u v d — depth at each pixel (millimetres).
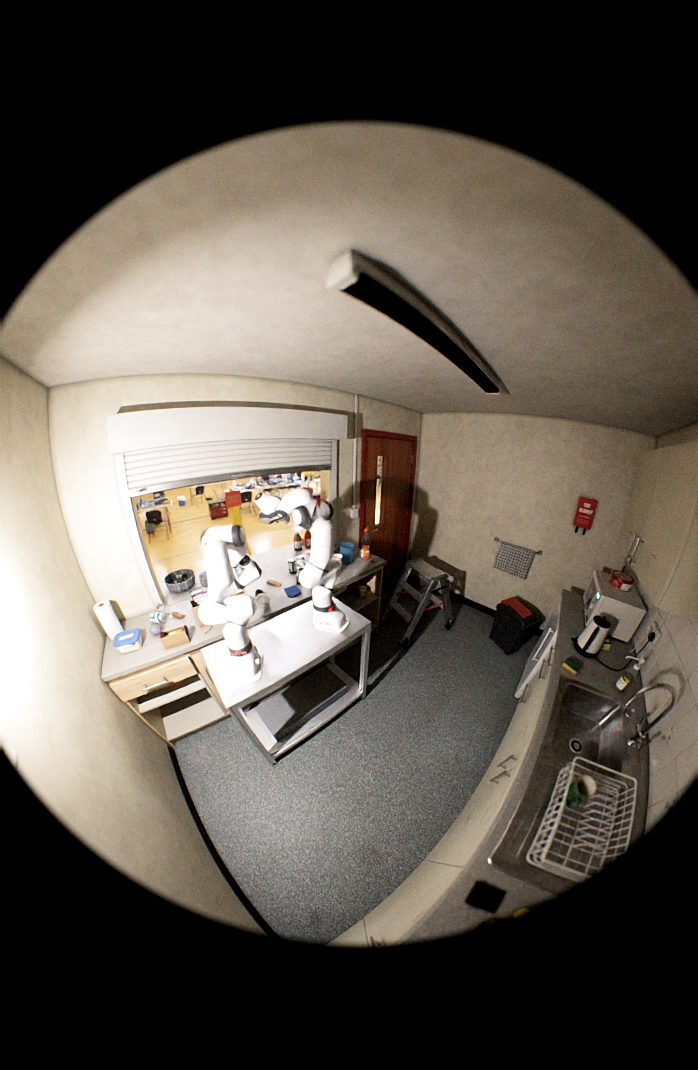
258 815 706
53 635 405
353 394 1892
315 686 1499
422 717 1455
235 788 837
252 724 1213
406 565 2372
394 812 794
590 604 1091
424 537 3119
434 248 284
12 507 288
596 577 1198
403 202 166
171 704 1204
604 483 1437
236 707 768
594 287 213
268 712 1248
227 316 544
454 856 330
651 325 196
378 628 2466
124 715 659
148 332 474
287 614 1359
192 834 410
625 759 307
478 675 1789
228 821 619
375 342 866
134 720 725
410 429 2598
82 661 538
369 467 2309
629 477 1242
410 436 2611
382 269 384
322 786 953
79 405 603
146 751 640
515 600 2084
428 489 2900
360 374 1350
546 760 462
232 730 1235
